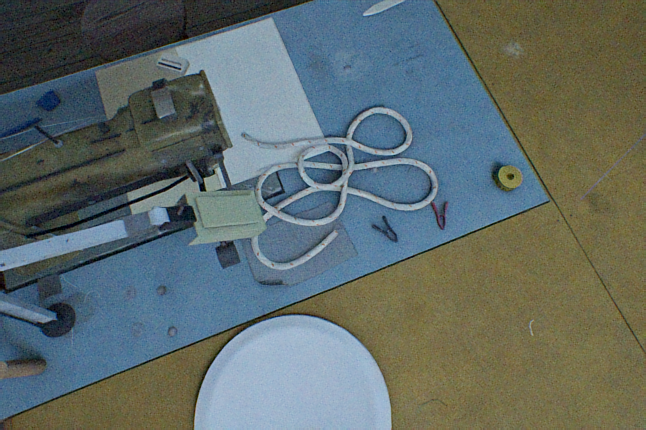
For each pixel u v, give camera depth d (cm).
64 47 192.7
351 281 81.6
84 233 49.6
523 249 81.6
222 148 68.4
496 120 90.4
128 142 62.0
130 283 78.8
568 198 85.0
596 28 98.2
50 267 79.6
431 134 89.2
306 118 90.0
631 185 86.0
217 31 97.0
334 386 72.5
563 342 76.2
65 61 190.4
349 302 78.1
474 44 96.5
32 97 91.1
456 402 72.9
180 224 53.7
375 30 97.5
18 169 61.3
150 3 133.0
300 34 96.9
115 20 130.8
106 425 71.4
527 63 95.0
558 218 83.6
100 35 128.9
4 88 185.7
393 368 74.6
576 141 89.0
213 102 62.5
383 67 94.3
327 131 89.2
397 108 91.1
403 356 75.2
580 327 77.1
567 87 93.2
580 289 79.2
